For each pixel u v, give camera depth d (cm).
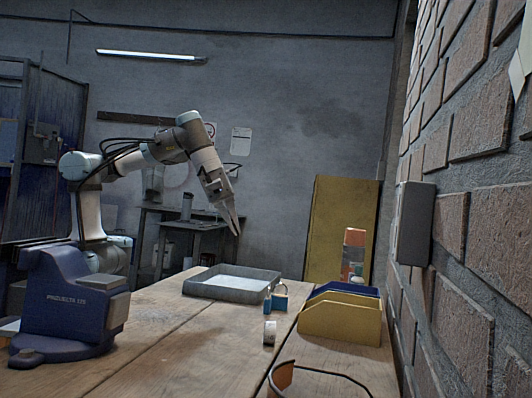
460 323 43.0
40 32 532.6
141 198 504.2
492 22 46.3
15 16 534.2
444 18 86.0
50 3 531.0
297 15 476.2
